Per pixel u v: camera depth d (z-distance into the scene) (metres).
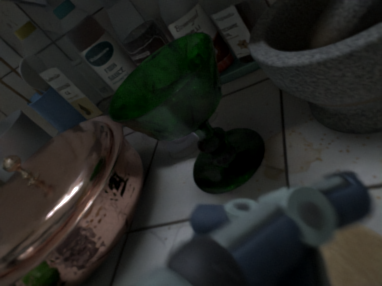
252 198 0.323
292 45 0.339
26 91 0.789
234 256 0.070
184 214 0.362
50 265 0.333
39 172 0.424
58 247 0.330
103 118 0.479
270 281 0.072
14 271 0.327
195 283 0.064
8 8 0.644
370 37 0.221
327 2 0.341
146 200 0.420
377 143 0.287
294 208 0.079
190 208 0.363
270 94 0.423
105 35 0.545
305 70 0.248
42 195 0.369
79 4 0.606
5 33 0.686
